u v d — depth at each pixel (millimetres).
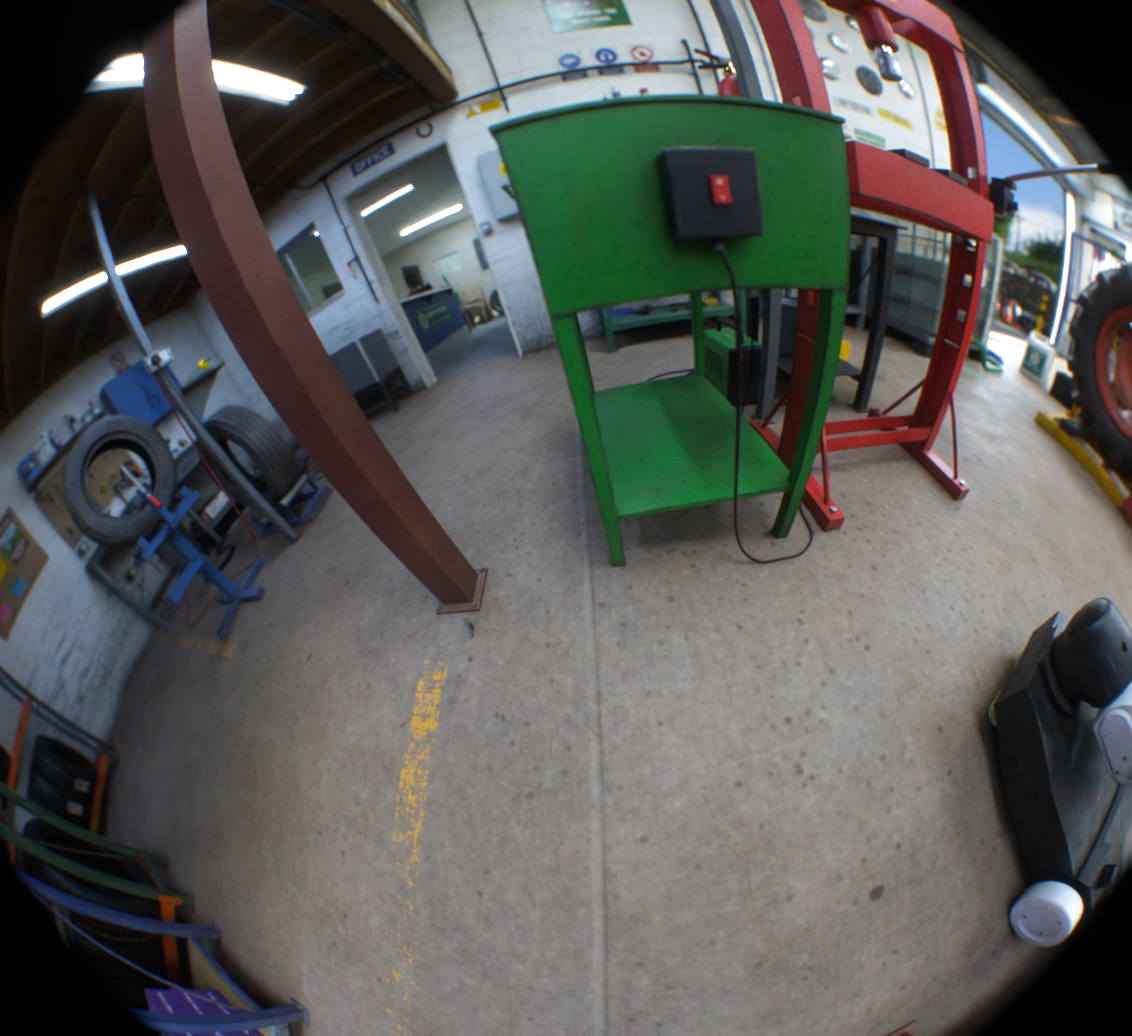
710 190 232
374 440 562
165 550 1505
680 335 2168
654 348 2037
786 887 264
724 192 228
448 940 287
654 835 404
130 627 1158
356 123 926
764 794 398
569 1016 154
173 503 903
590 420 526
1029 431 612
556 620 772
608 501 665
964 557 506
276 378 369
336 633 912
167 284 1083
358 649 845
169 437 1709
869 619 537
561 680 661
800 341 629
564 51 708
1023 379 873
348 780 557
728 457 756
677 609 709
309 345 394
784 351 1176
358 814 494
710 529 843
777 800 382
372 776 563
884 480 772
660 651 651
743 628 631
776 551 736
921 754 310
